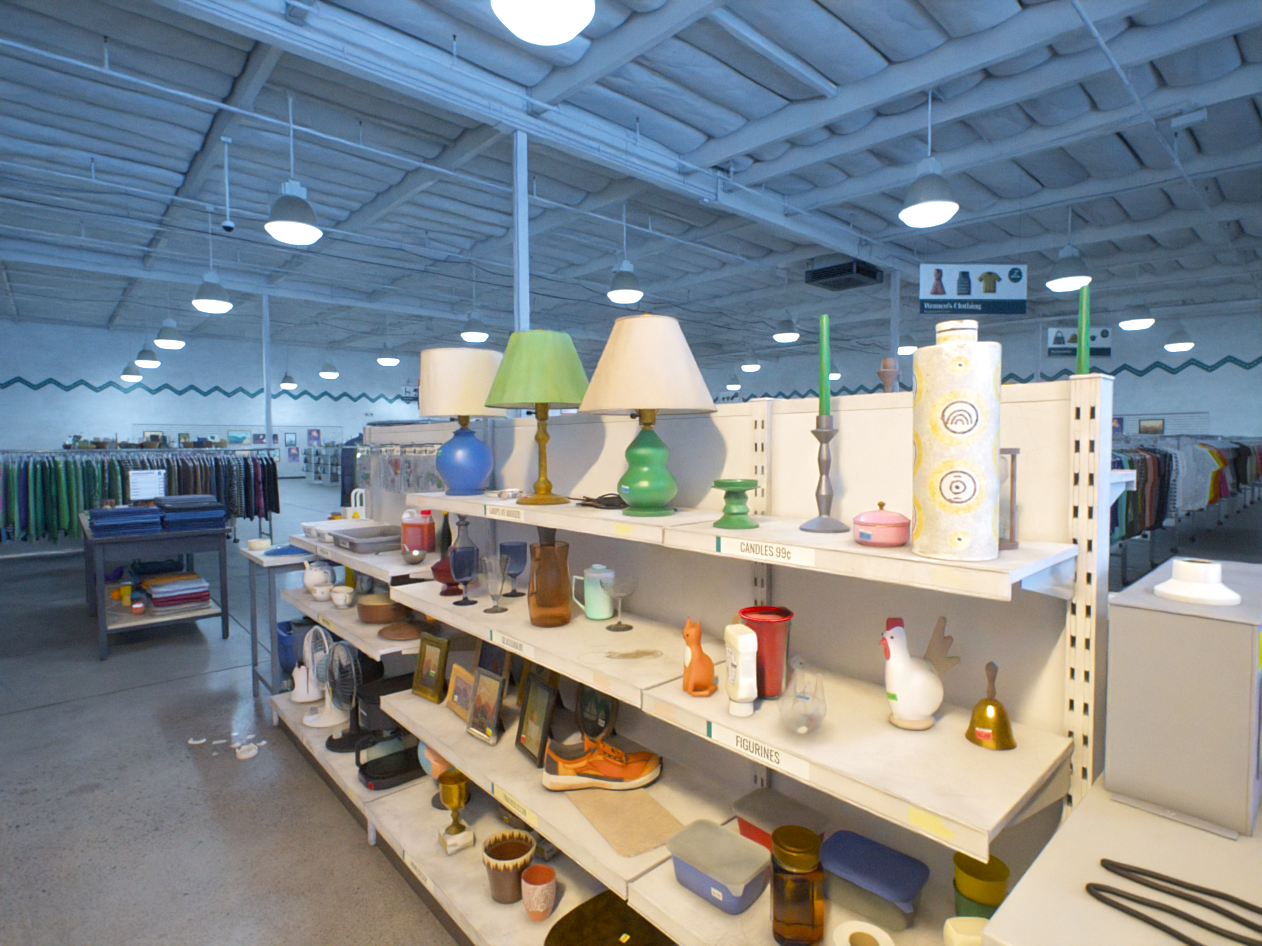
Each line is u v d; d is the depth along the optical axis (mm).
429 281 16233
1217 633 739
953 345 864
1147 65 6484
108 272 13796
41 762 2697
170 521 4180
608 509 1588
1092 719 995
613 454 1852
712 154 8390
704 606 1611
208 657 4034
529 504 1715
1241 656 725
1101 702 1026
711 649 1460
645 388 1322
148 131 8210
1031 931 587
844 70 6631
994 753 965
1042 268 14126
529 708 1743
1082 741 1006
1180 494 6535
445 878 1729
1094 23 5348
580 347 26454
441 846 1868
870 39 6156
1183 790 766
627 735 1848
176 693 3445
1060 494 1033
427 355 2004
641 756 1574
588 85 7085
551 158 9113
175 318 21790
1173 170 8713
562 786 1521
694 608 1636
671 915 1126
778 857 1052
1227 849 703
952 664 1079
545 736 1644
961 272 9311
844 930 1010
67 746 2841
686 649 1208
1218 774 742
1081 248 12774
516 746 1745
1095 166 8848
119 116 7890
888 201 10440
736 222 11178
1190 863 680
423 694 2094
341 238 11860
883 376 1391
